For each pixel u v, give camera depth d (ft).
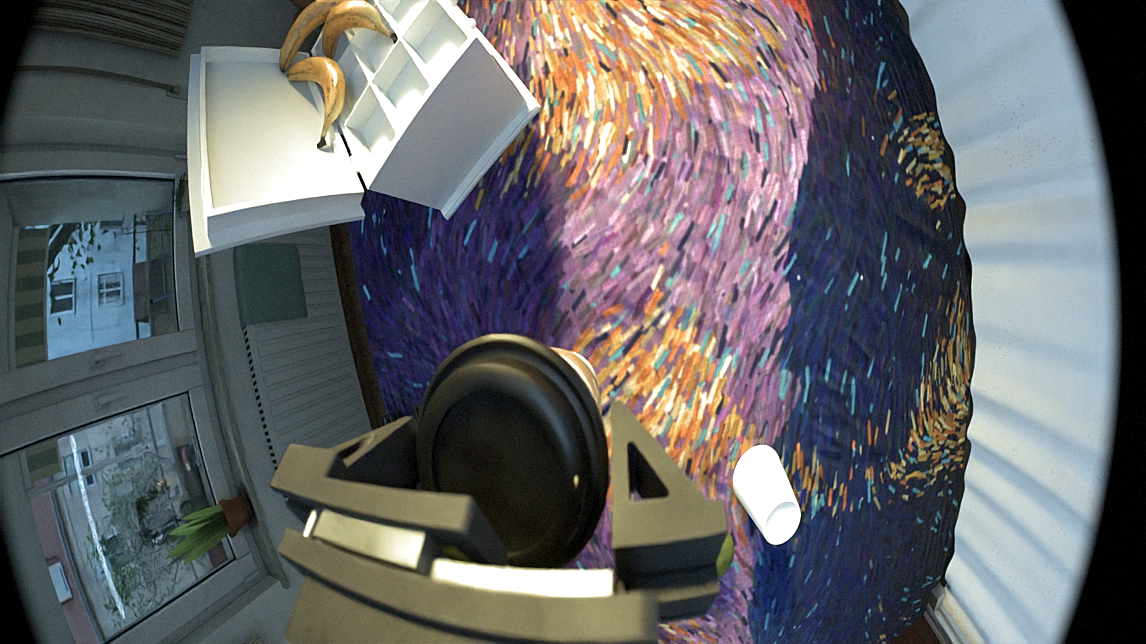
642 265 1.467
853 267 1.160
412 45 1.125
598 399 0.585
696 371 1.441
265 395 3.156
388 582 0.186
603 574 0.191
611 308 1.524
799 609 1.342
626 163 1.440
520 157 1.572
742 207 1.312
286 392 3.477
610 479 1.600
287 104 1.053
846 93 1.059
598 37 1.403
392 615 0.179
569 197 1.527
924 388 1.032
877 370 1.148
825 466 1.273
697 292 1.409
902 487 1.100
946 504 0.944
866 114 1.033
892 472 1.127
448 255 1.728
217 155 0.705
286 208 0.863
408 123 1.071
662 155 1.391
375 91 1.105
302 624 0.171
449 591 0.177
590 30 1.409
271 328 3.433
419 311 1.813
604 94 1.431
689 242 1.398
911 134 0.930
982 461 0.718
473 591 0.176
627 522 0.265
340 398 4.387
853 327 1.185
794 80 1.151
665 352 1.474
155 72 1.565
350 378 4.675
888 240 1.072
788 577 1.360
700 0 1.235
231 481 2.803
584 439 0.365
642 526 0.259
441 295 1.762
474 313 1.716
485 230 1.657
